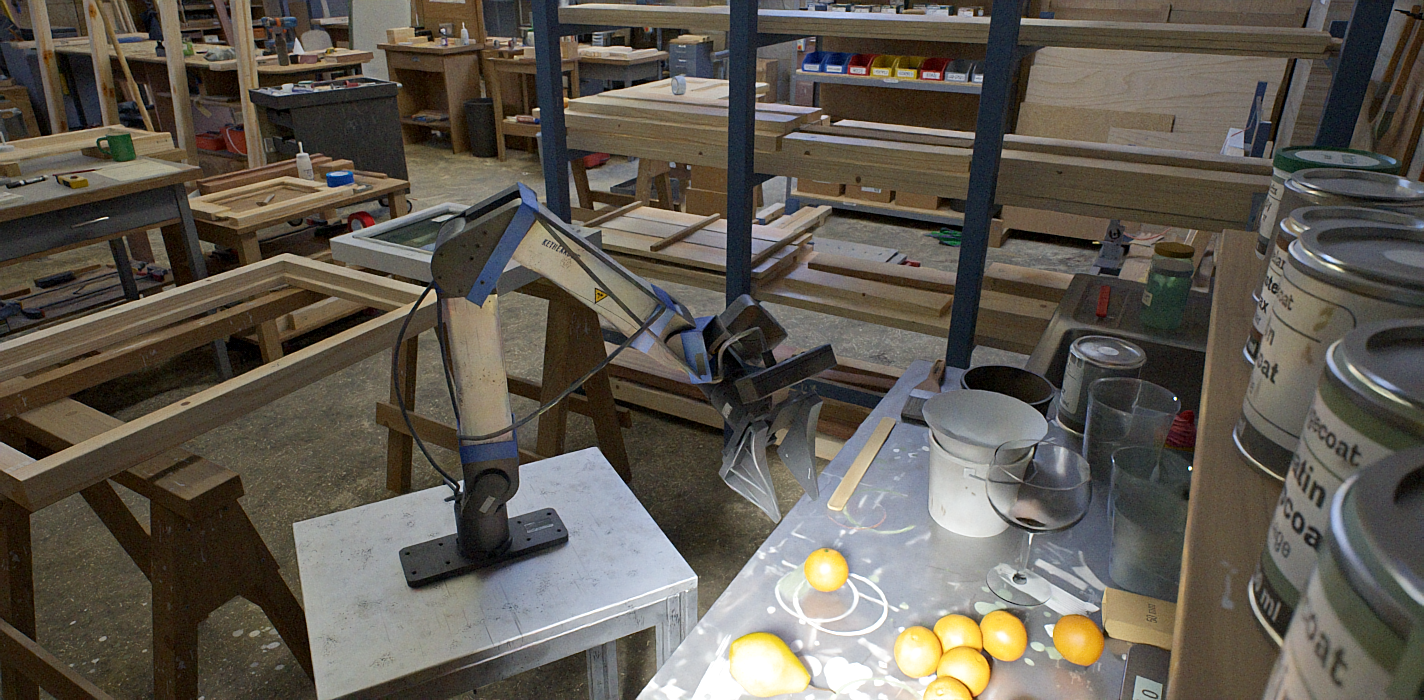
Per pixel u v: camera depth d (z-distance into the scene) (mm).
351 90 5151
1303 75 3828
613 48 7077
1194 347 1727
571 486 1202
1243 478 449
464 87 7315
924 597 1022
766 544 1114
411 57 7251
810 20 2396
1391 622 179
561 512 1147
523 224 868
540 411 864
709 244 3009
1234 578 377
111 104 6389
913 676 893
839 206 5567
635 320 924
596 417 2672
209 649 2165
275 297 2144
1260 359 455
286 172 3928
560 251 913
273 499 2754
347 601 991
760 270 2765
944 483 1116
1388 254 419
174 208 3187
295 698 2022
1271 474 444
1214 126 4570
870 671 918
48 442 1657
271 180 3828
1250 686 322
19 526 1829
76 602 2321
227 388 1574
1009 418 1155
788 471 2897
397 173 5531
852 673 914
